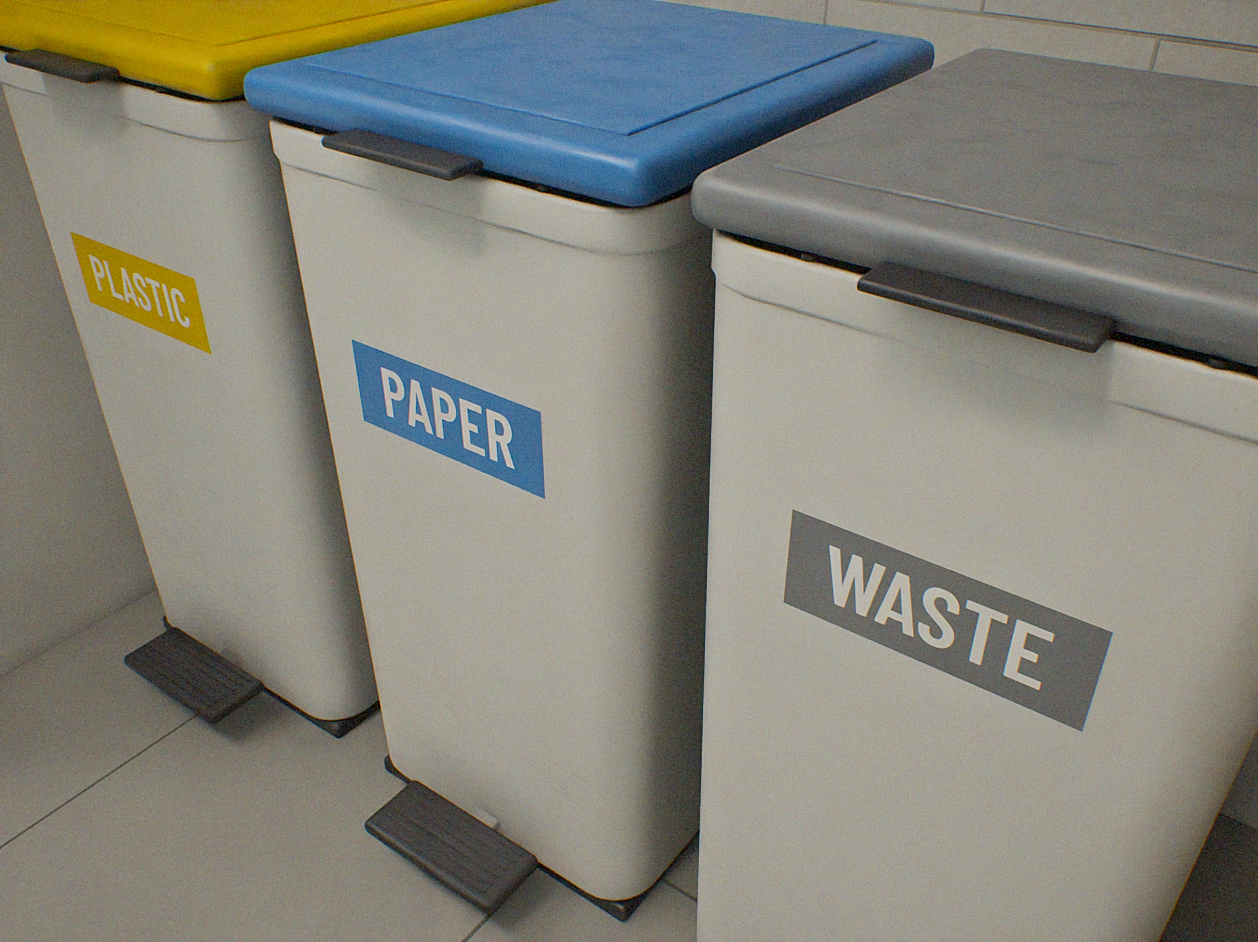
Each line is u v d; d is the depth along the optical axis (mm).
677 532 570
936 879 514
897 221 381
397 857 754
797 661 504
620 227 456
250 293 644
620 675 599
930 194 395
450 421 574
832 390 426
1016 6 642
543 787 686
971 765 470
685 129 466
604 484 531
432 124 487
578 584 574
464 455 580
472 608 643
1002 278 364
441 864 696
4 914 713
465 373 551
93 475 904
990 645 435
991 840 482
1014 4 642
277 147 558
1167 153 440
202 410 727
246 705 872
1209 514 360
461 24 643
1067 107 497
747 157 434
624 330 484
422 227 521
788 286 414
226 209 616
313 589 768
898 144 446
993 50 601
